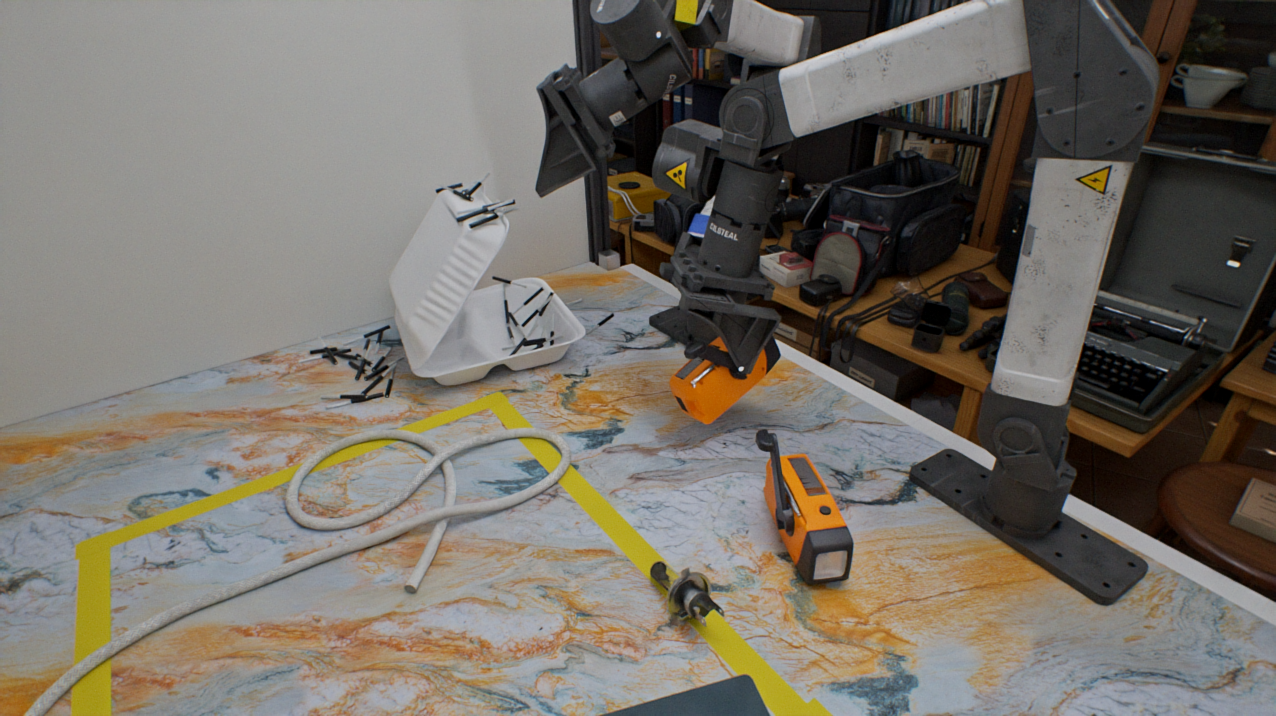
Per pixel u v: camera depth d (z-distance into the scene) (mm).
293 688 519
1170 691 493
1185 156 1561
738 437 771
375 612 578
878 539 630
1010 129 2391
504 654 538
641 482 710
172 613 572
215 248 889
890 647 532
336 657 541
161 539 661
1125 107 428
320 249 964
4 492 730
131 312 865
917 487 689
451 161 1019
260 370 938
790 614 562
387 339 1004
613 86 687
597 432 788
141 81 777
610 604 577
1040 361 542
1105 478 1959
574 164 735
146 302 870
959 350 1658
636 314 1047
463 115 1001
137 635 557
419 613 575
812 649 533
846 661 523
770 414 808
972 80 487
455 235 807
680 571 605
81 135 767
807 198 2369
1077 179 470
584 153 711
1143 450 2061
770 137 584
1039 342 539
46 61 726
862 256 1867
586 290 1130
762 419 799
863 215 1951
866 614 559
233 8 798
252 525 674
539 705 500
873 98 531
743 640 542
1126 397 1409
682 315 1016
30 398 842
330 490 716
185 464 762
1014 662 517
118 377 886
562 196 1151
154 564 633
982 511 637
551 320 967
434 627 562
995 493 621
